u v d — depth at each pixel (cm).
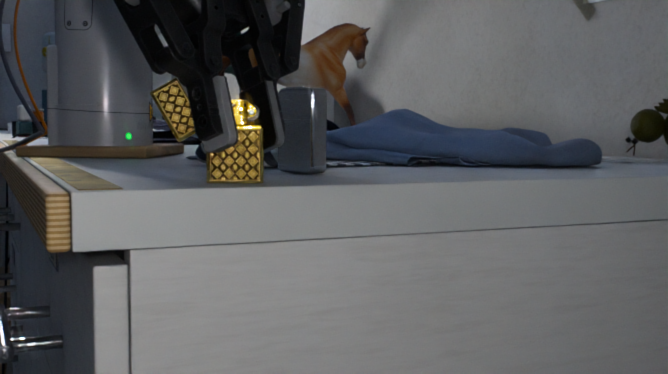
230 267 43.7
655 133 71.9
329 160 68.9
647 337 56.0
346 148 70.9
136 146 76.5
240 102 46.0
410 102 128.9
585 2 91.6
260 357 44.8
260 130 46.0
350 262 46.6
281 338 45.2
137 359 42.1
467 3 113.6
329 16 156.7
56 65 77.8
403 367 48.4
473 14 112.3
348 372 47.0
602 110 89.9
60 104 77.7
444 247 49.0
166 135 129.4
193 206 42.7
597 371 54.5
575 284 53.2
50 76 78.0
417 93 126.9
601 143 90.2
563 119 95.9
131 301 41.8
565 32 95.2
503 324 51.1
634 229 54.9
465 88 114.6
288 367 45.5
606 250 54.0
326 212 45.7
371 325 47.4
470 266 49.8
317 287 45.8
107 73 76.3
